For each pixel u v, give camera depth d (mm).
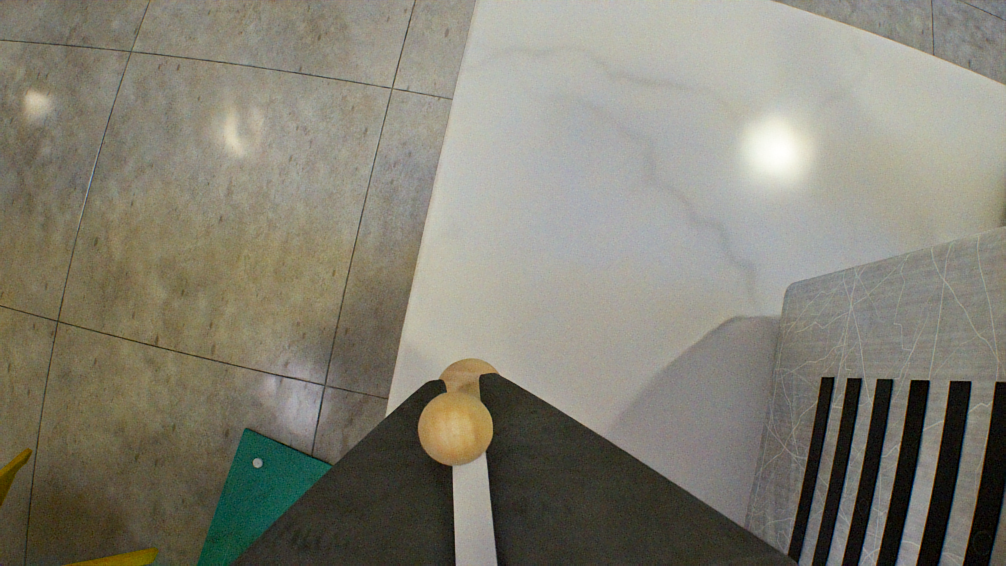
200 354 1254
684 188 373
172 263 1269
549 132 373
